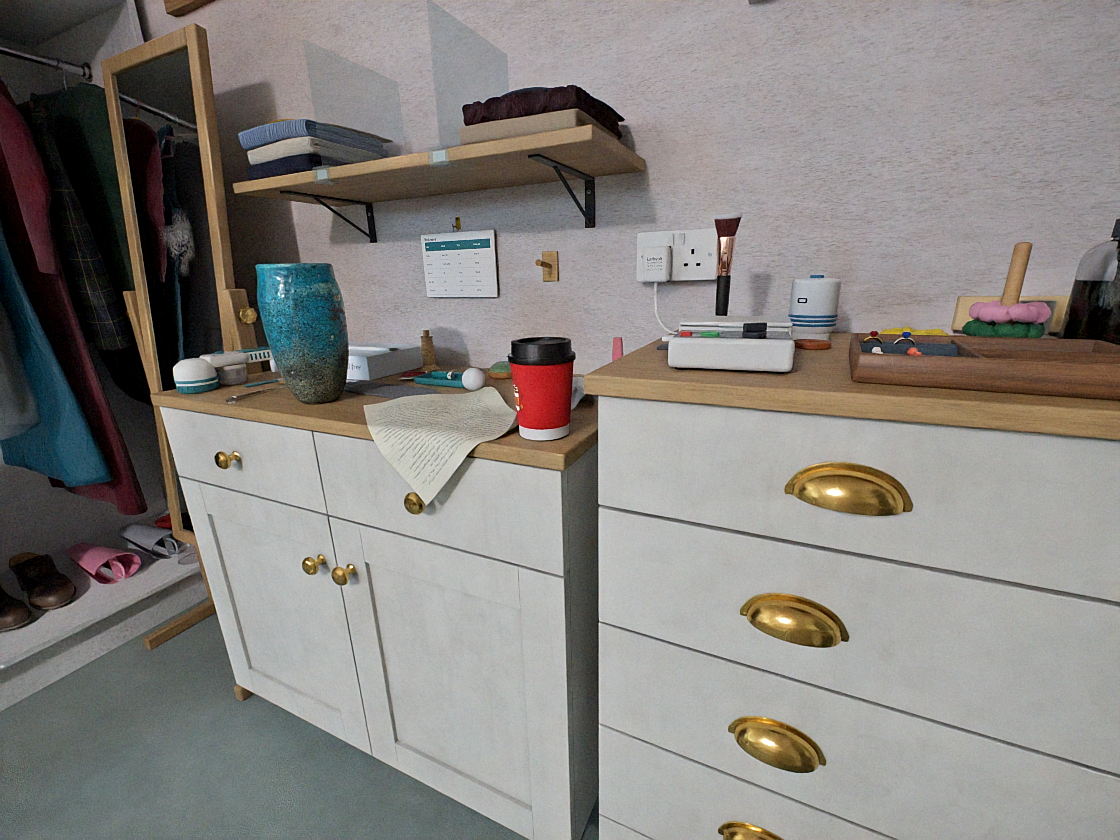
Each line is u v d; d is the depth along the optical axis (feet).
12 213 4.063
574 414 2.424
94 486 5.015
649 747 2.126
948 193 2.371
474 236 3.514
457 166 2.666
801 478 1.517
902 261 2.522
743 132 2.666
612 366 1.858
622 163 2.701
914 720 1.593
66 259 4.548
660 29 2.701
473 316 3.761
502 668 2.463
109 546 5.674
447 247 3.638
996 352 1.529
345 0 3.486
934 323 2.536
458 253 3.611
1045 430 1.213
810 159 2.570
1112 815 1.420
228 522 3.246
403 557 2.519
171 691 4.206
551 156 2.496
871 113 2.412
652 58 2.756
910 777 1.653
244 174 4.404
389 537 2.523
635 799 2.252
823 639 1.576
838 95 2.448
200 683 4.282
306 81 3.827
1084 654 1.341
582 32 2.875
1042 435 1.249
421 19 3.280
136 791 3.383
